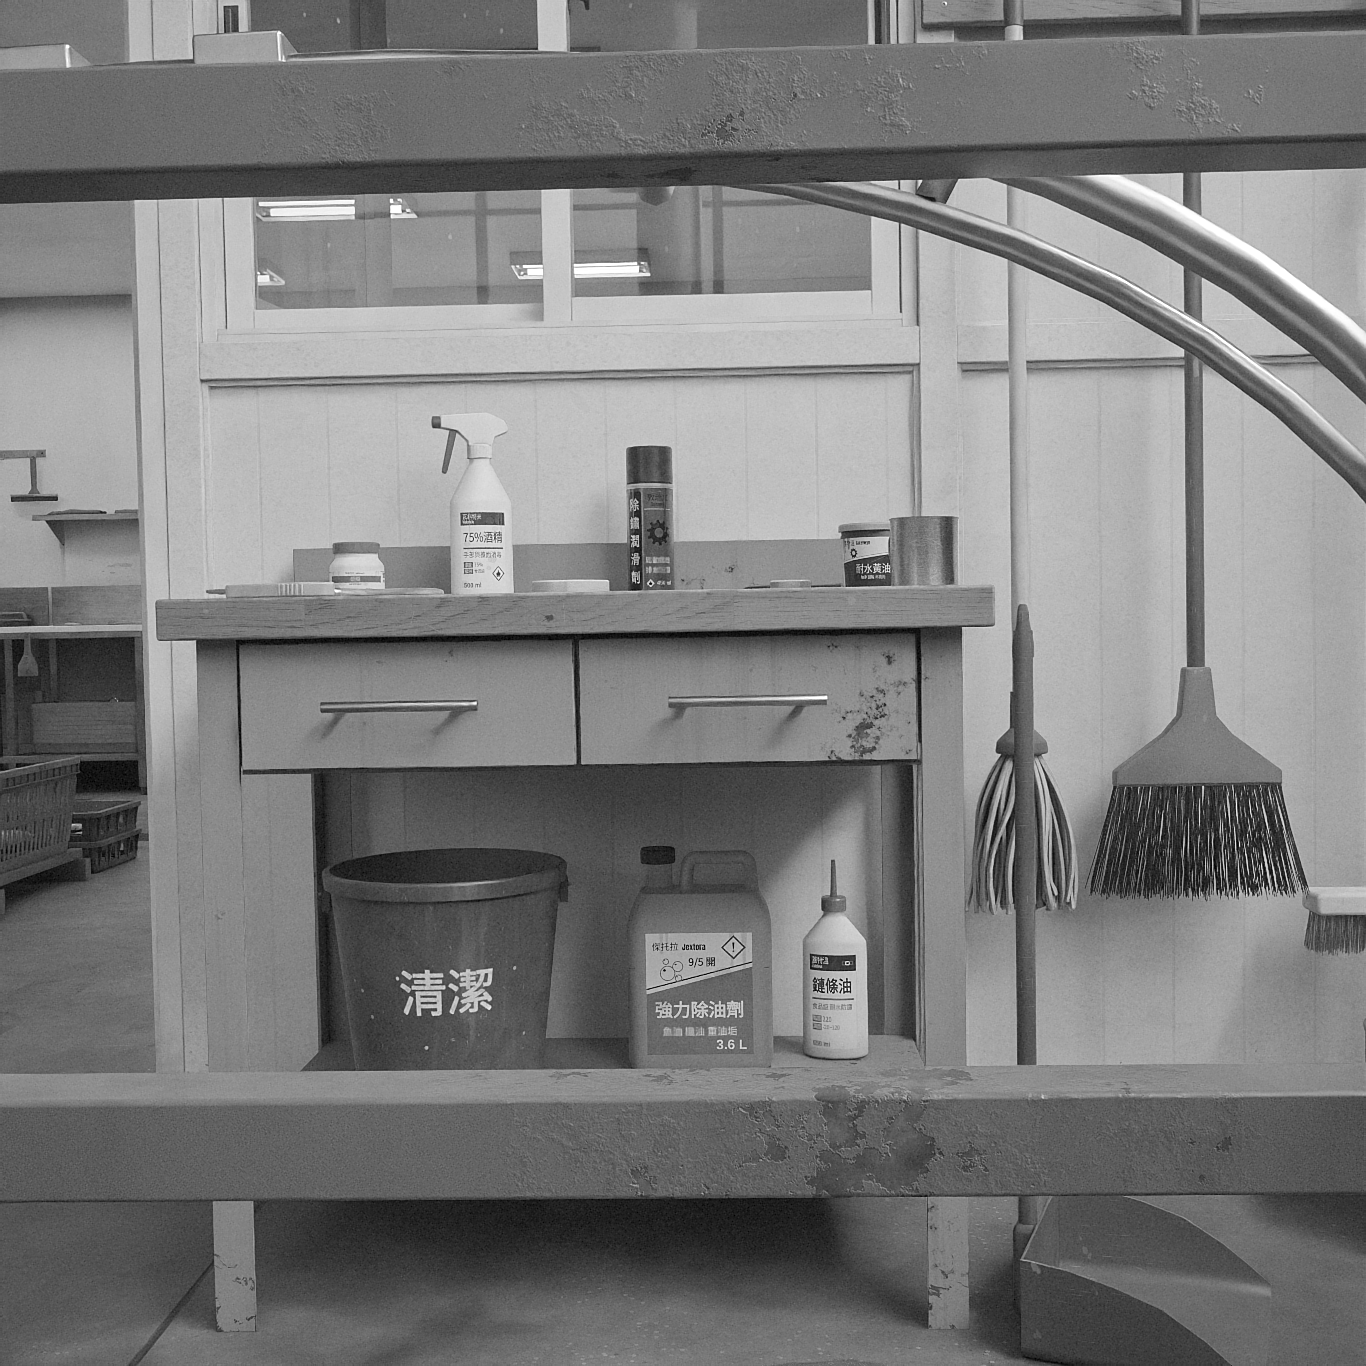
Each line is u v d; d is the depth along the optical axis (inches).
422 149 17.24
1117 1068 18.37
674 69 17.13
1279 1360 65.55
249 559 90.03
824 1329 69.16
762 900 82.11
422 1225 82.03
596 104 17.17
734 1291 73.25
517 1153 17.67
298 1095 17.86
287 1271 76.44
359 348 88.52
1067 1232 74.54
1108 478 88.38
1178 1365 63.01
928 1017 68.40
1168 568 88.48
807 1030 83.68
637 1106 17.61
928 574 70.31
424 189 18.22
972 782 89.31
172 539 89.25
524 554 87.89
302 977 90.94
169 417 88.97
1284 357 87.42
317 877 87.19
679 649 67.68
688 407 88.92
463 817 90.27
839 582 84.38
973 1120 17.50
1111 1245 73.93
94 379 326.33
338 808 88.52
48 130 17.36
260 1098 17.80
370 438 89.54
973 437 88.51
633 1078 18.31
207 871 69.10
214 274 89.15
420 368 88.47
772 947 90.04
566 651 67.83
